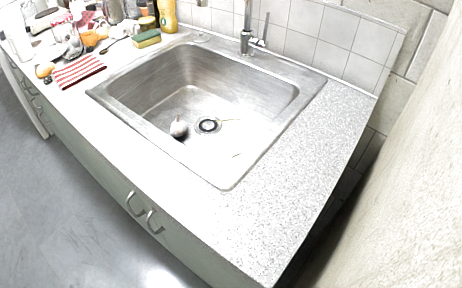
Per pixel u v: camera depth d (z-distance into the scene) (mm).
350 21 560
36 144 1739
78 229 1306
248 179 465
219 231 398
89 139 527
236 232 397
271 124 558
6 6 1027
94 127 552
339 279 334
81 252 1218
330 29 609
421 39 477
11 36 738
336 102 623
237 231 398
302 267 1036
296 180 464
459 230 114
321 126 562
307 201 435
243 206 429
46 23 1013
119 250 1245
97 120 568
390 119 660
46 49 827
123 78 709
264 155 503
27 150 1696
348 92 656
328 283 384
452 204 139
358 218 482
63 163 1620
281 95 722
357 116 590
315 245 1111
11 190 1446
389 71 572
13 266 1107
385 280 182
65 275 1123
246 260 367
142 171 473
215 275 755
